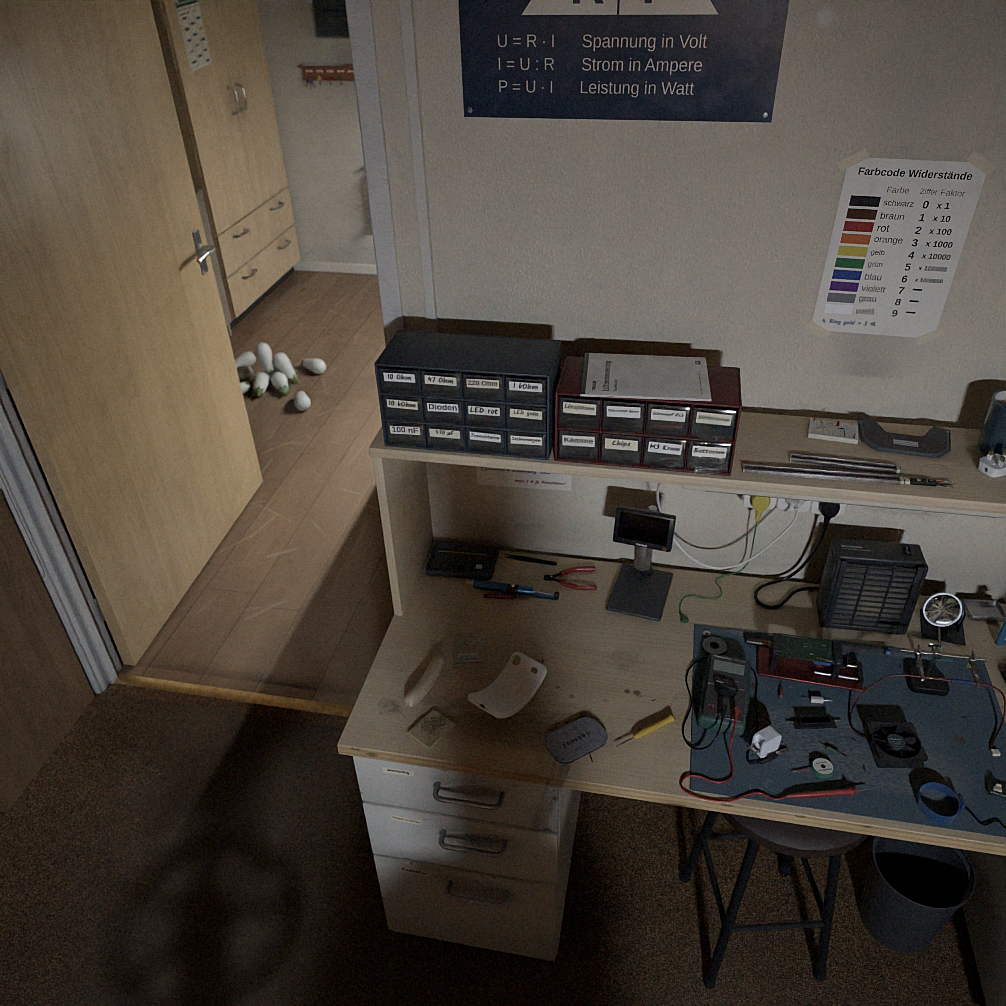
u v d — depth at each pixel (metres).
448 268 1.592
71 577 2.412
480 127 1.433
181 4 3.954
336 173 5.122
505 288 1.593
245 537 3.244
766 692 1.582
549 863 1.630
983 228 1.373
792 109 1.327
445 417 1.493
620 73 1.338
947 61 1.251
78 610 2.468
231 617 2.886
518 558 1.916
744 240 1.457
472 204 1.512
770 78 1.302
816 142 1.347
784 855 2.039
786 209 1.415
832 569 1.645
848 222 1.406
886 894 1.849
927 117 1.298
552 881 1.665
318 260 5.480
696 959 1.933
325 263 5.468
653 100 1.352
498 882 1.706
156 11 3.859
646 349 1.610
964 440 1.498
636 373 1.434
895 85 1.281
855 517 1.737
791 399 1.612
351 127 4.945
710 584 1.832
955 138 1.307
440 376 1.425
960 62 1.248
